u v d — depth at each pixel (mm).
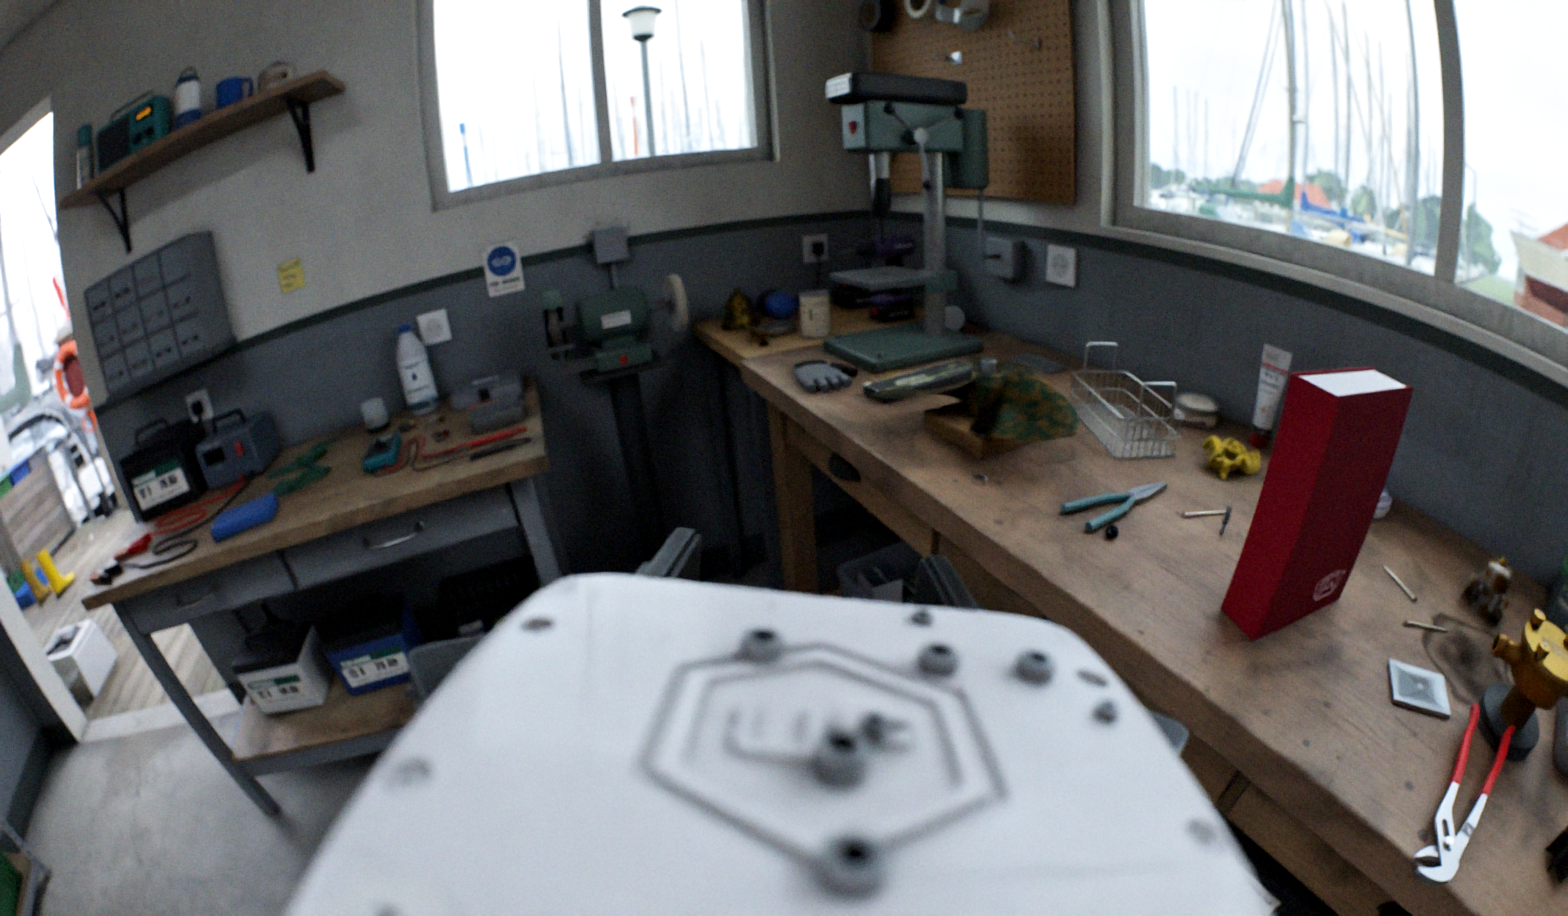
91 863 549
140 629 739
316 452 1149
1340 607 473
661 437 1810
